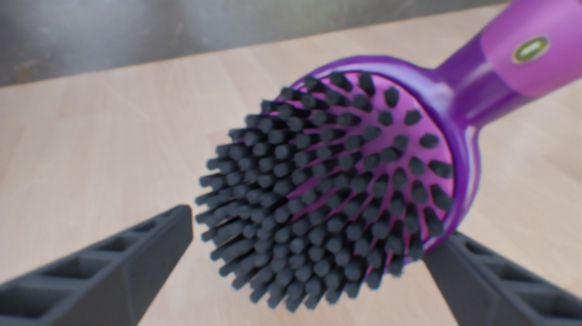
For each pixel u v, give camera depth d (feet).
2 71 1.154
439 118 0.261
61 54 1.186
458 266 0.257
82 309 0.189
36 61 1.172
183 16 1.250
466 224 0.672
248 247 0.332
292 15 1.403
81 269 0.240
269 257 0.333
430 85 0.261
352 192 0.316
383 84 0.280
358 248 0.261
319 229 0.287
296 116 0.294
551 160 0.814
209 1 1.249
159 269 0.282
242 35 1.381
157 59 1.319
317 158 0.301
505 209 0.699
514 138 0.885
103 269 0.218
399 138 0.244
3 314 0.195
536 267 0.595
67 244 0.660
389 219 0.275
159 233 0.285
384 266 0.293
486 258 0.251
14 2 1.044
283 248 0.307
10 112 1.057
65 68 1.220
